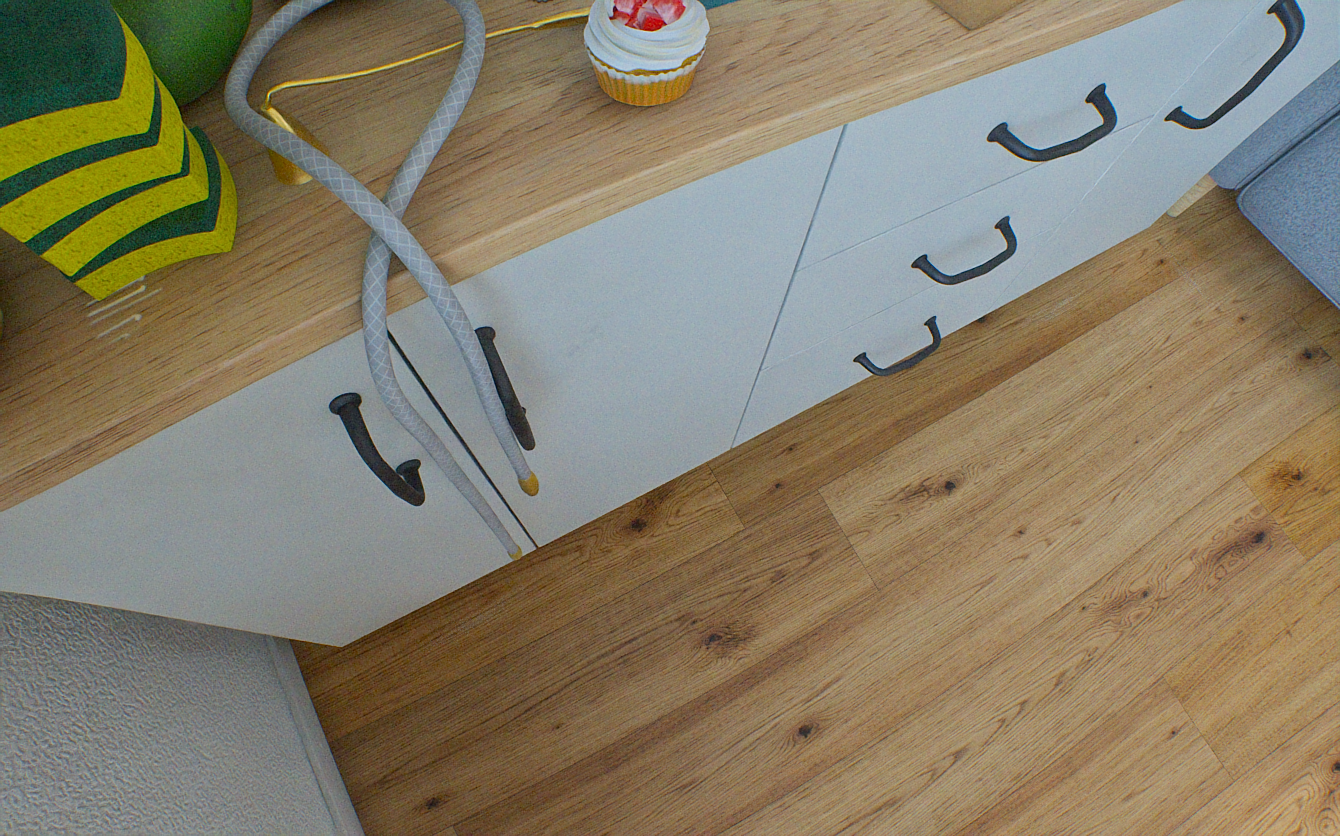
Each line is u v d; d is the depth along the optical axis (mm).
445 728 986
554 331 466
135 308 317
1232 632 1033
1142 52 514
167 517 410
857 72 374
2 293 321
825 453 1140
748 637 1038
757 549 1085
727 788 962
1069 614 1047
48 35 236
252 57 348
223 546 483
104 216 286
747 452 1140
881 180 501
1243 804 942
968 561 1078
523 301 416
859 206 523
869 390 1180
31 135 238
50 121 237
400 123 357
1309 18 635
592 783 963
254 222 335
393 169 346
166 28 317
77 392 301
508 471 647
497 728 988
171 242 312
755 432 988
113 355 308
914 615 1049
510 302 410
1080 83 510
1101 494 1117
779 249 523
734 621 1046
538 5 392
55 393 301
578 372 539
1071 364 1204
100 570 419
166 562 458
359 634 885
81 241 286
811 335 738
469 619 1043
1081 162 677
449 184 342
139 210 294
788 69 373
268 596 612
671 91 352
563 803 953
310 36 385
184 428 347
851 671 1020
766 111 361
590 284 437
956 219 647
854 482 1123
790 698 1006
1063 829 933
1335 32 715
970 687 1009
